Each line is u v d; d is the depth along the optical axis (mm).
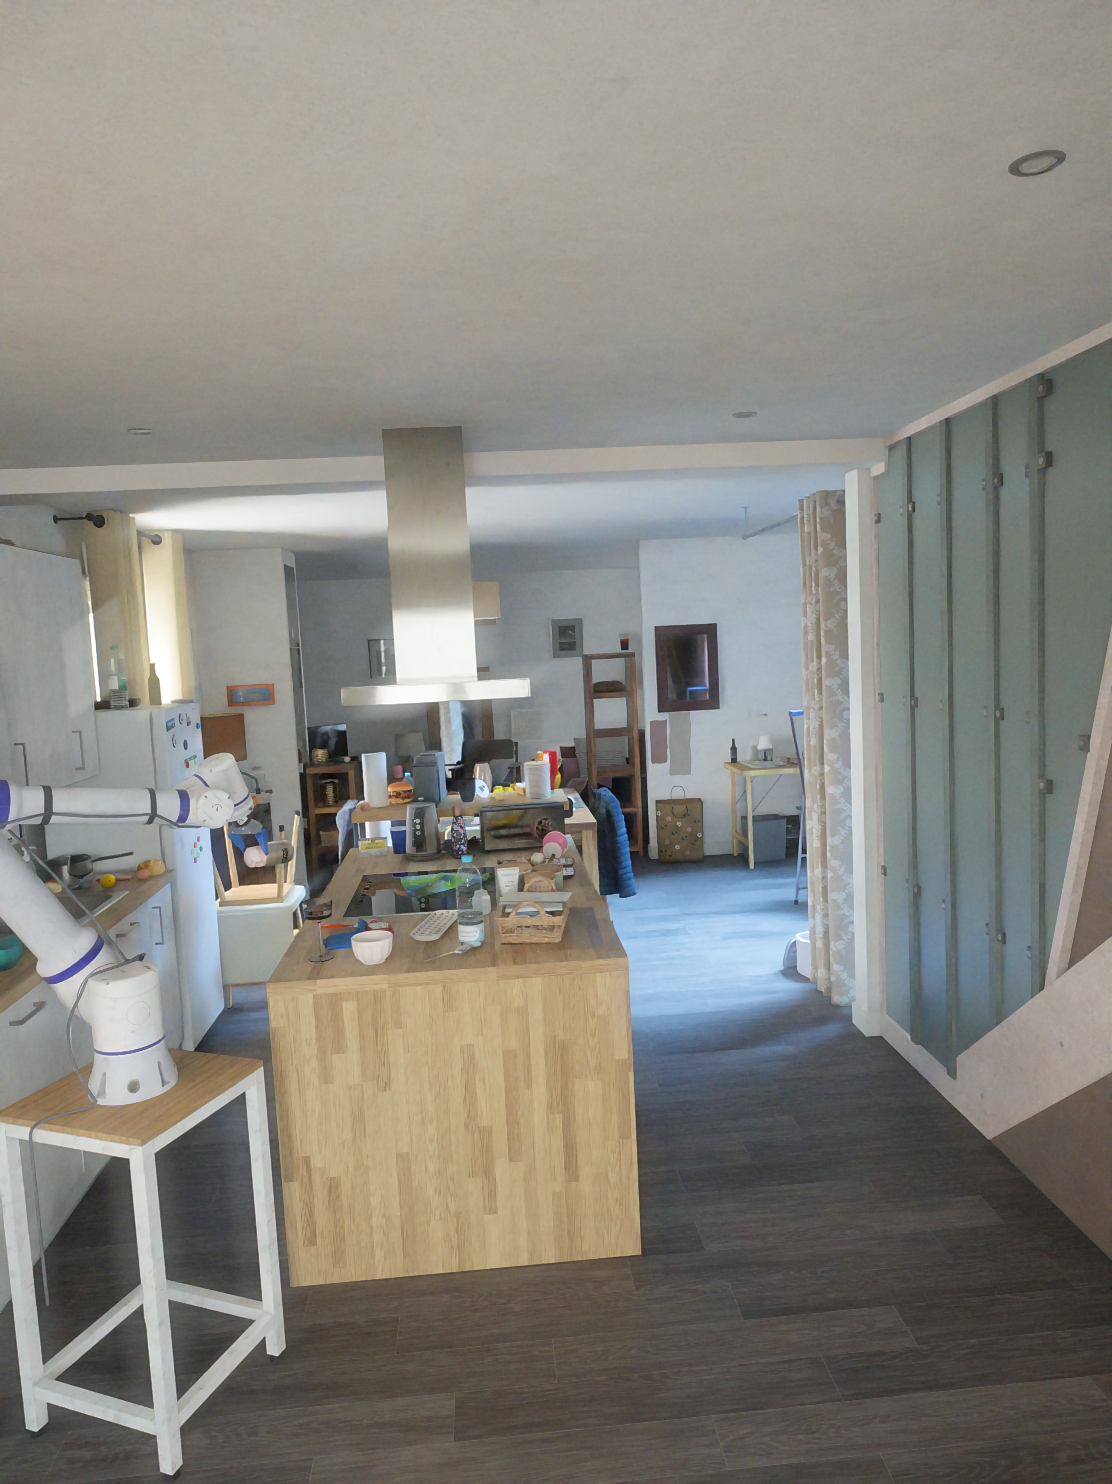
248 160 1504
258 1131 2483
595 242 1882
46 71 1253
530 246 1886
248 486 3858
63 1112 2259
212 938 4824
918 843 3929
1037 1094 3125
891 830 4186
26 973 2957
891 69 1343
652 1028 4587
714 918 6296
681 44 1263
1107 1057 2753
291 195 1626
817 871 4821
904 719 3994
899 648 4004
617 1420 2304
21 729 3536
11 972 2974
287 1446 2276
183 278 1959
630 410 3301
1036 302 2374
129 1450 2287
